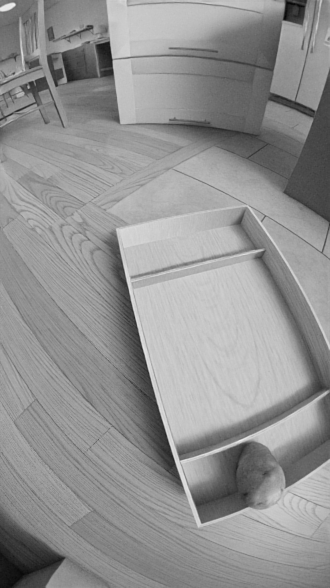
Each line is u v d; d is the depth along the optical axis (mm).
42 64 582
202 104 786
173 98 779
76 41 2470
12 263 481
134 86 733
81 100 1468
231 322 364
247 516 202
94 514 212
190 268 391
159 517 215
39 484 233
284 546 138
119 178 640
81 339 385
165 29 453
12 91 3384
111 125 935
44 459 263
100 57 2449
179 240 457
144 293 396
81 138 864
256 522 191
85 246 497
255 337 348
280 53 998
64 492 232
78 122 1031
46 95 2245
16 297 431
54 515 199
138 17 397
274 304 378
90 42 1979
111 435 298
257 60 512
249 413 284
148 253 441
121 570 133
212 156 714
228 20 367
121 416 316
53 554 136
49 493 226
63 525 189
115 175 651
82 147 799
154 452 283
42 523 182
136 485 250
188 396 305
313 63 876
